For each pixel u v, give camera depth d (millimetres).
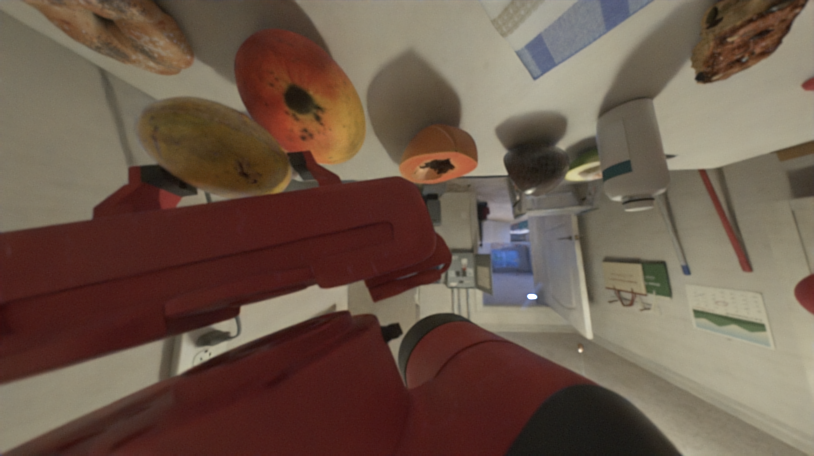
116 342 55
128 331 58
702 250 1162
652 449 54
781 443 872
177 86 201
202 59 173
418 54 171
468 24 148
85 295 64
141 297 67
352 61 176
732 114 249
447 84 201
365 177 450
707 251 1142
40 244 65
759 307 966
